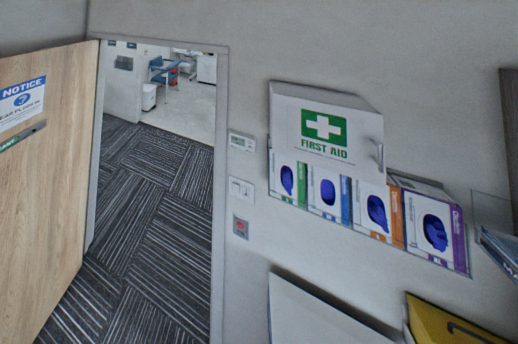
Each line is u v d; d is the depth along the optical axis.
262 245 0.781
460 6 0.613
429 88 0.625
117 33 1.222
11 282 0.812
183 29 1.025
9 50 0.928
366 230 0.607
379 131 0.564
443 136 0.602
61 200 1.030
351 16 0.727
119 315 0.985
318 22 0.770
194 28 0.998
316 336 0.582
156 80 3.303
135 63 2.695
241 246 0.813
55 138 0.993
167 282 1.108
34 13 1.033
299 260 0.726
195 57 4.675
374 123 0.570
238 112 0.868
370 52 0.695
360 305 0.646
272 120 0.686
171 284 1.100
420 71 0.637
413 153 0.626
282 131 0.668
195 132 2.445
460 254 0.525
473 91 0.585
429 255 0.544
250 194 0.813
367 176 0.566
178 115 2.821
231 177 0.851
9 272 0.804
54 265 0.997
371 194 0.610
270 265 0.763
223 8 0.942
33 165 0.891
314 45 0.769
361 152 0.576
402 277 0.612
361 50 0.706
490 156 0.561
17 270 0.833
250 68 0.864
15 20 0.950
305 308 0.637
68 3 1.223
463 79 0.596
